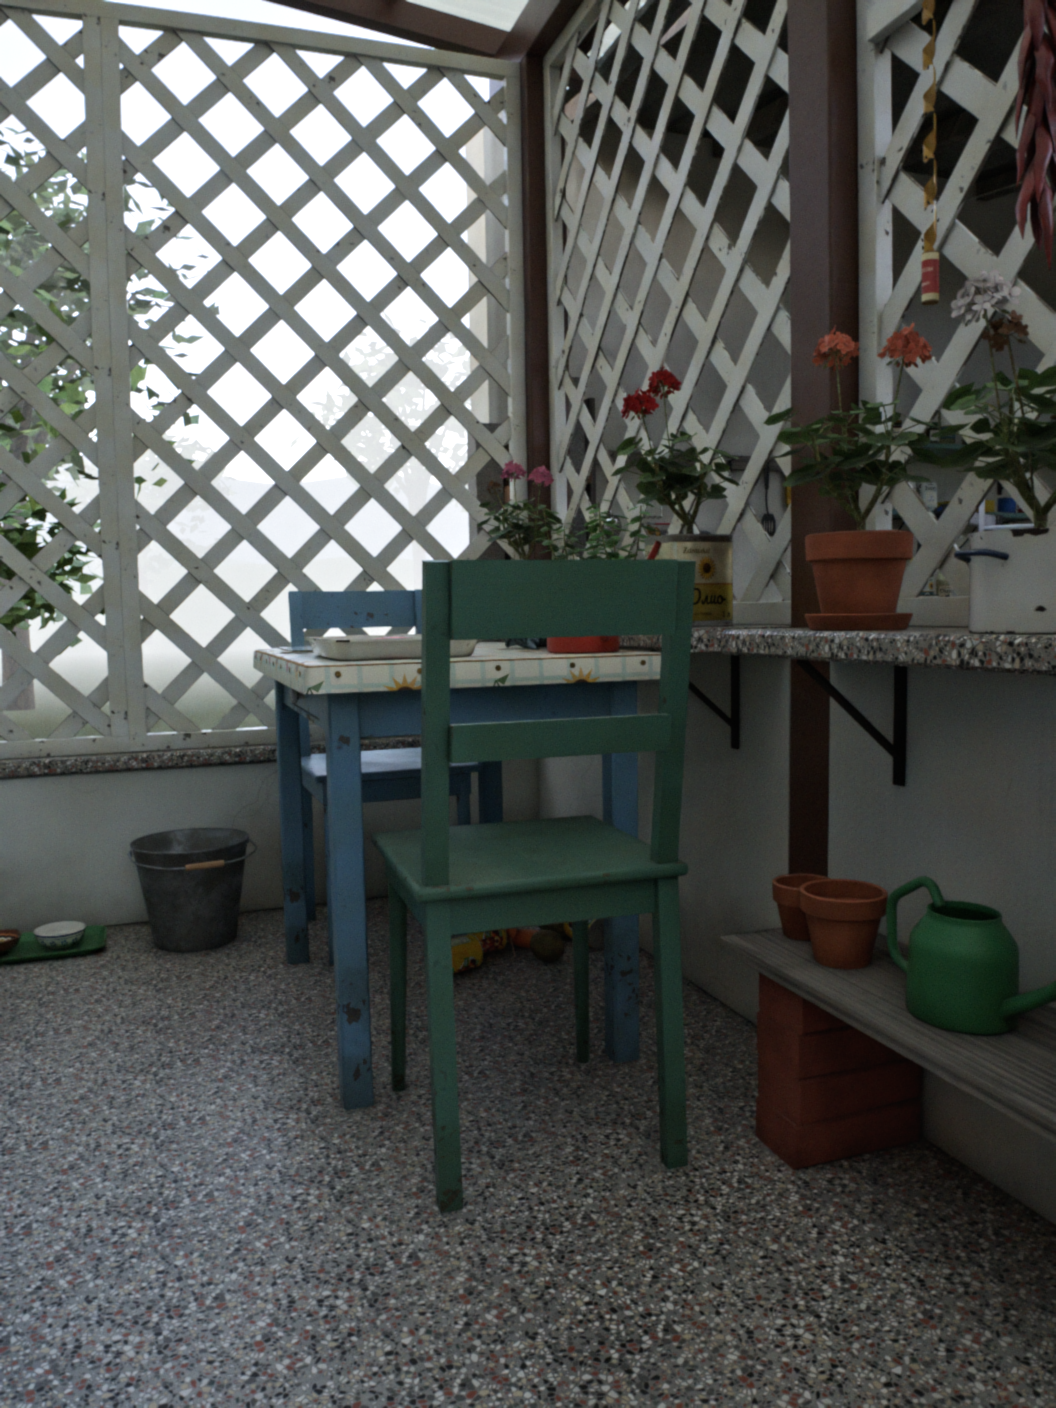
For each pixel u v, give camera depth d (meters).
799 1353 1.107
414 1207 1.409
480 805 2.577
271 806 2.848
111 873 2.721
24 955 2.493
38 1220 1.380
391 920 1.722
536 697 1.764
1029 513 1.398
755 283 2.000
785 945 1.577
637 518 2.165
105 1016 2.109
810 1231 1.332
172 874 2.463
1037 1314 1.153
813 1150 1.485
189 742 2.803
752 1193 1.426
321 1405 1.045
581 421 2.844
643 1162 1.515
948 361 1.516
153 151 2.664
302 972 2.363
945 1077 1.156
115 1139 1.602
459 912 1.409
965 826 1.447
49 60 2.563
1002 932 1.237
